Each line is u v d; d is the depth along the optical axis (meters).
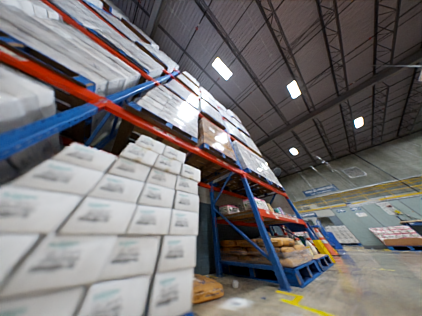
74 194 0.505
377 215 4.896
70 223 0.442
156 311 0.449
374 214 4.961
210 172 2.536
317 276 1.423
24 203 0.406
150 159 0.879
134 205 0.622
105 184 0.602
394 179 10.017
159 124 1.324
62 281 0.366
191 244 0.687
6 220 0.365
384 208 4.846
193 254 0.660
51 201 0.448
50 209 0.434
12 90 0.612
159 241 0.605
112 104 1.091
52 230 0.410
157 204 0.710
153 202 0.702
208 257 1.853
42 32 1.068
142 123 1.200
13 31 0.894
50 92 0.745
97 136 1.825
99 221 0.497
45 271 0.358
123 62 1.798
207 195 2.760
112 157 0.722
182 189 0.908
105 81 1.237
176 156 1.093
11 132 0.557
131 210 0.599
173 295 0.507
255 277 1.425
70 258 0.400
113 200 0.581
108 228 0.503
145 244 0.560
